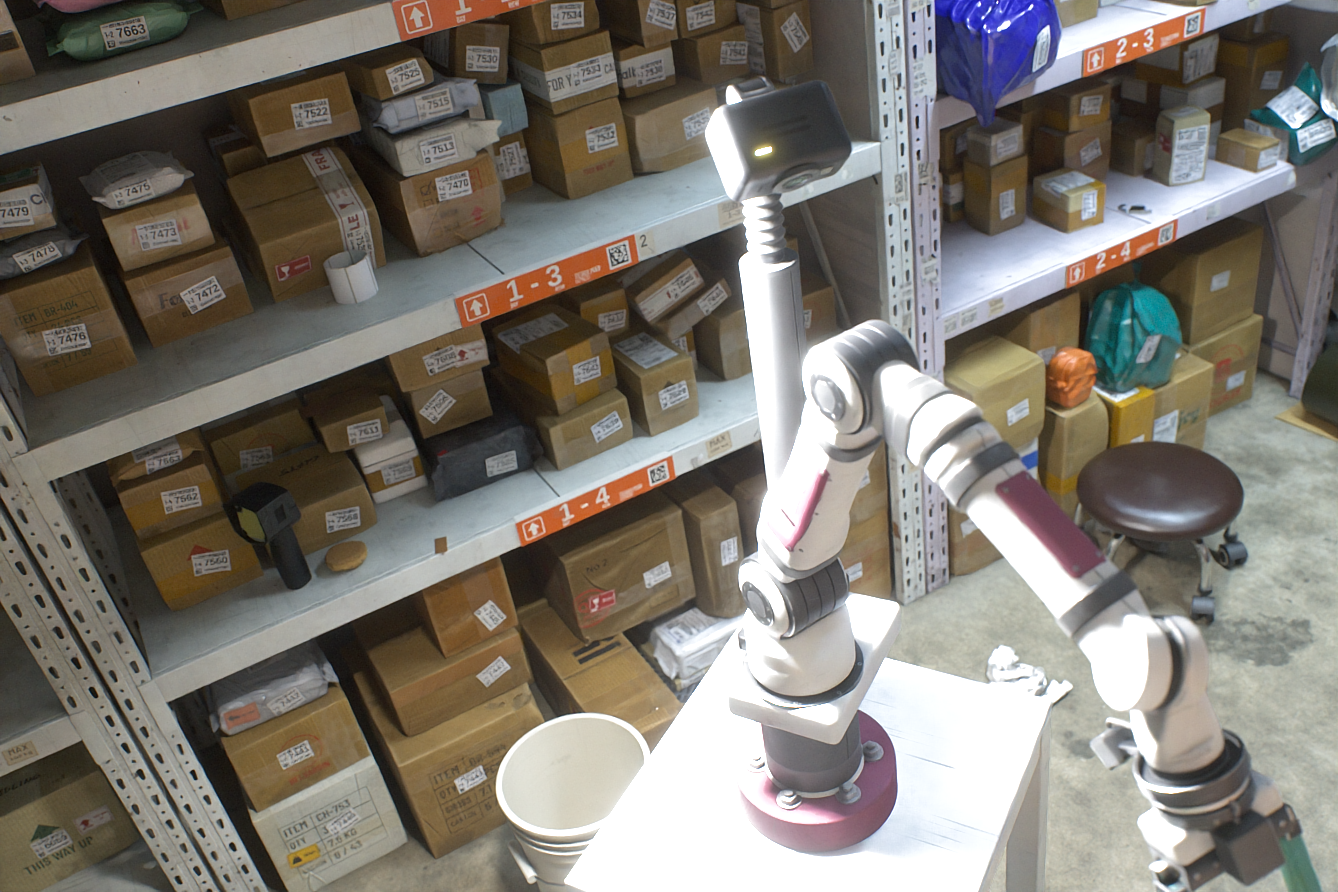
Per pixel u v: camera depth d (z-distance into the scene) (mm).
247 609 2069
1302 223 3094
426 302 1913
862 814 1214
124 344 1860
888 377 855
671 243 2066
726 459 3180
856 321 2625
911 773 1297
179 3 1712
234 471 2312
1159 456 2697
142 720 1977
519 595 2725
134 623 2572
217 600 2103
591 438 2277
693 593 2605
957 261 2654
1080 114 2745
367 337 1873
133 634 2525
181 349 1906
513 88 2114
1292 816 790
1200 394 2988
